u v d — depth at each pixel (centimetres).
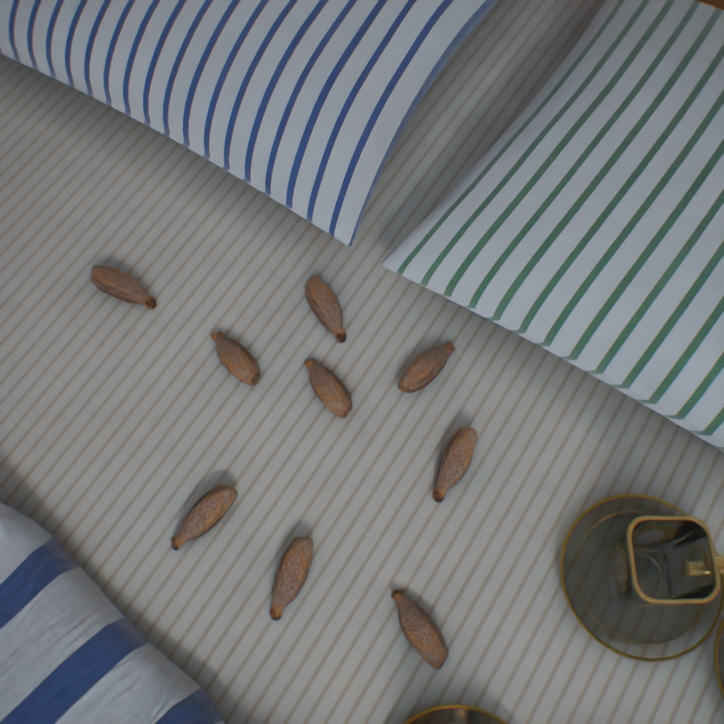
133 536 63.3
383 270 72.5
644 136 63.0
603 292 59.6
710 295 57.7
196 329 70.4
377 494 64.3
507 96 80.6
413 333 70.1
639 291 58.8
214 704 56.2
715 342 57.3
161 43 69.6
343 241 69.0
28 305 71.3
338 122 68.1
